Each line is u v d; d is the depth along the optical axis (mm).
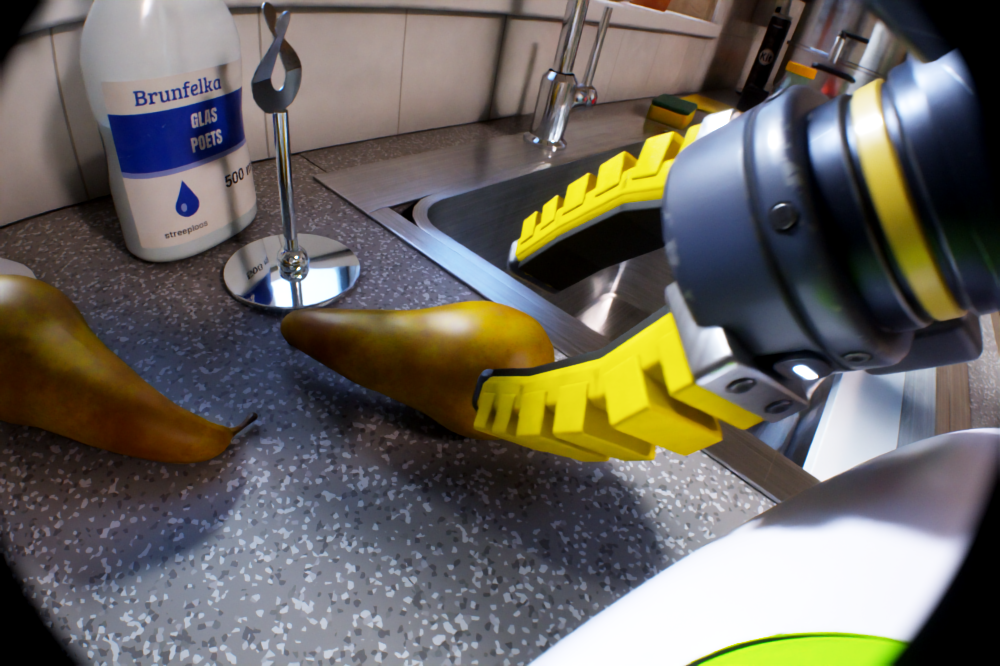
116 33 230
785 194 61
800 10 1411
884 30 740
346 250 312
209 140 262
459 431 195
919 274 55
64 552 144
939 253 53
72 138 291
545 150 541
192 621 140
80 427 157
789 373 75
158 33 297
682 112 733
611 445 98
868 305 62
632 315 817
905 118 52
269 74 211
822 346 66
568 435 99
